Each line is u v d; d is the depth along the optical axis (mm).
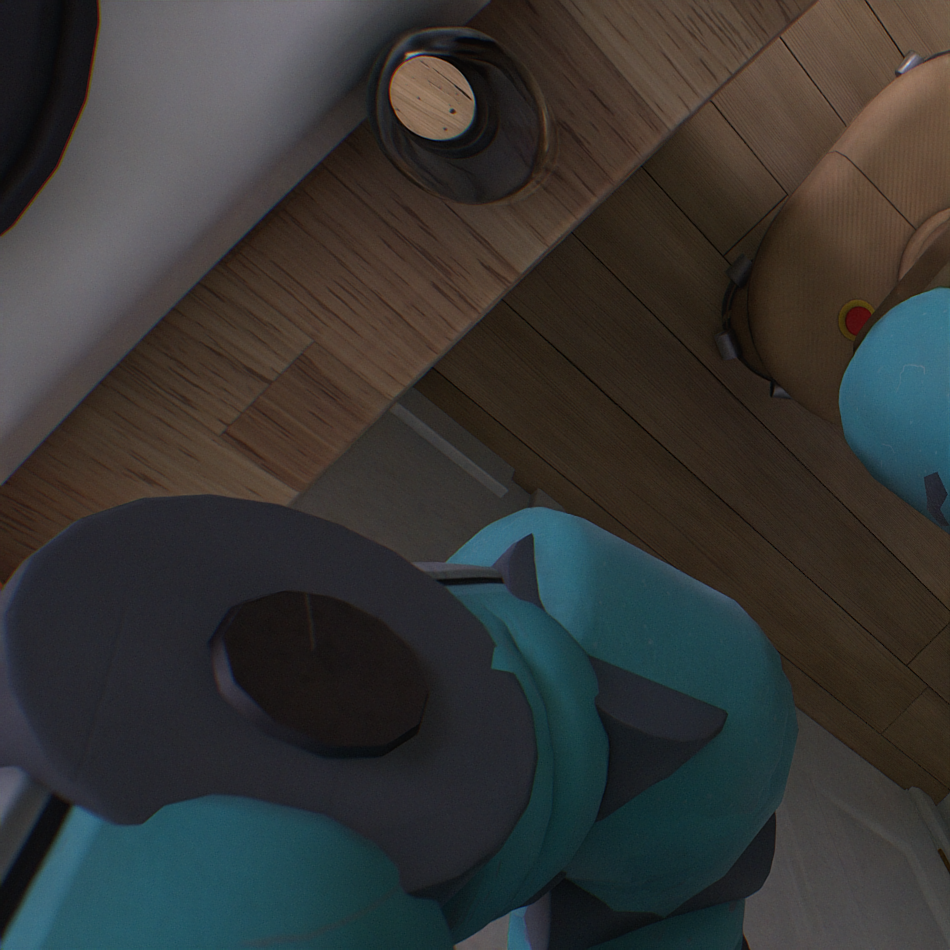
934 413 86
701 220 1091
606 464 1148
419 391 1028
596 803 53
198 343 231
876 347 92
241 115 174
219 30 167
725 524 1244
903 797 1493
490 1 232
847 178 897
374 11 178
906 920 1046
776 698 70
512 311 1040
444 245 248
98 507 234
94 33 159
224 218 189
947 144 925
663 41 252
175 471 239
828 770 1262
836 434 1265
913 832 1370
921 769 1551
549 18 239
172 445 237
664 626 62
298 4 171
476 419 1065
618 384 1119
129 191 170
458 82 157
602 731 53
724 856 69
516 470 1105
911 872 1224
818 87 1091
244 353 237
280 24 171
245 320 234
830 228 907
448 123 158
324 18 174
